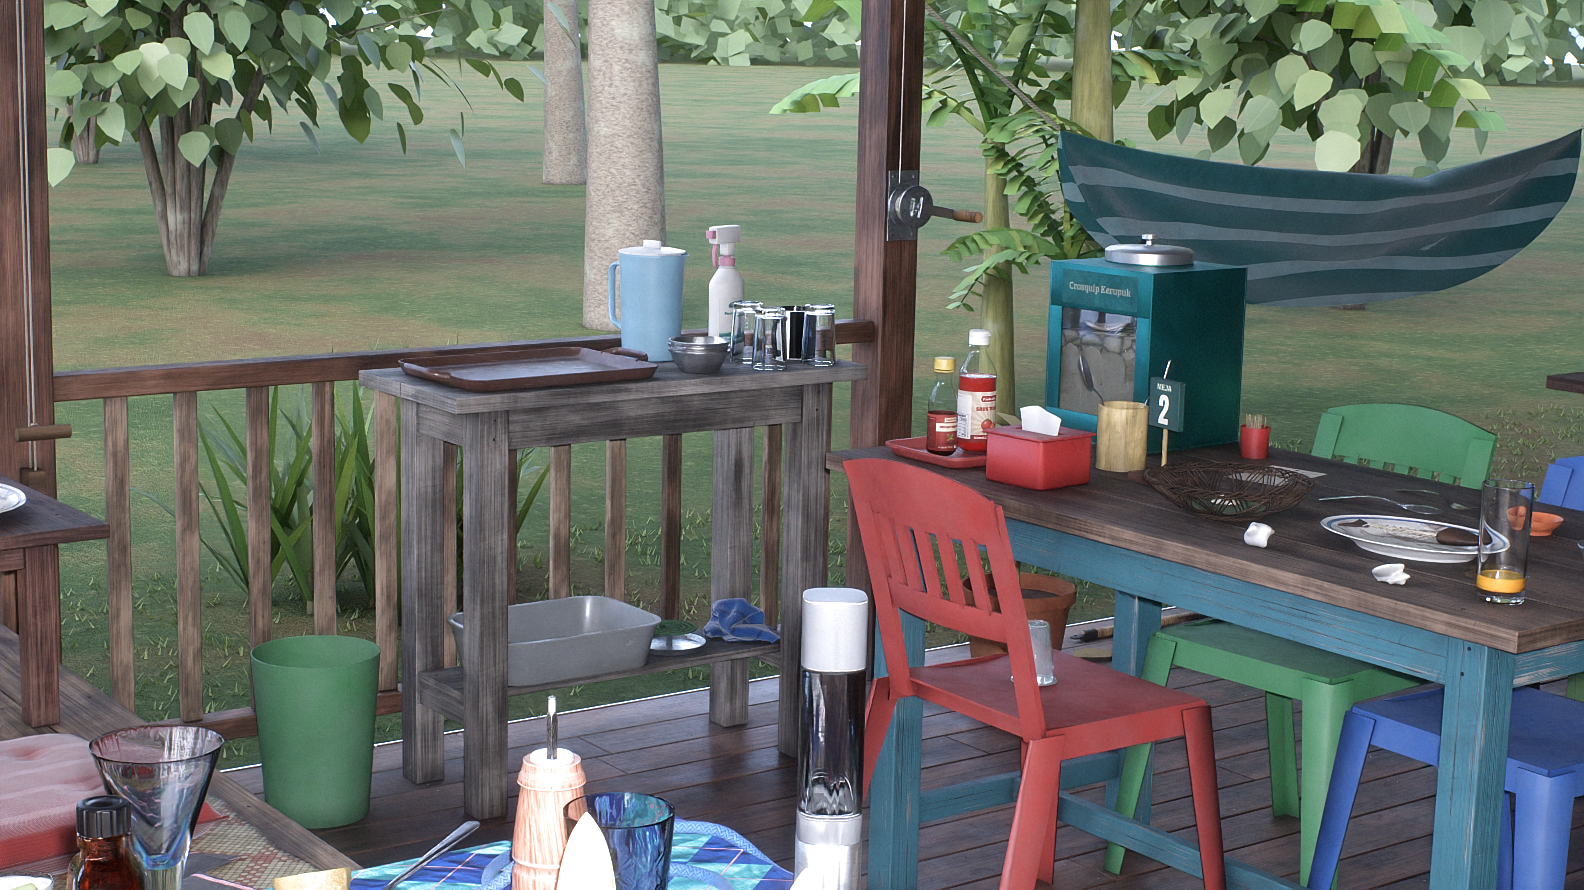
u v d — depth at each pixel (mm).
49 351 4013
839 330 5039
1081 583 6197
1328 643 3076
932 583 3475
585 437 4257
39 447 4028
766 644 4653
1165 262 3915
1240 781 4570
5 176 3924
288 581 6008
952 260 7910
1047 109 8553
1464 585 2995
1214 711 5047
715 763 4608
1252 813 4383
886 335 5091
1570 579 3042
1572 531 3345
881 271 5059
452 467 4558
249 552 4343
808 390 4532
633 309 4524
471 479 4156
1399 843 4239
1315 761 3733
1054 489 3569
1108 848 4061
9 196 3933
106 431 4140
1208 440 3973
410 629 4400
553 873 1715
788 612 4627
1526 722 3527
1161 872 4062
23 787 2840
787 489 4596
